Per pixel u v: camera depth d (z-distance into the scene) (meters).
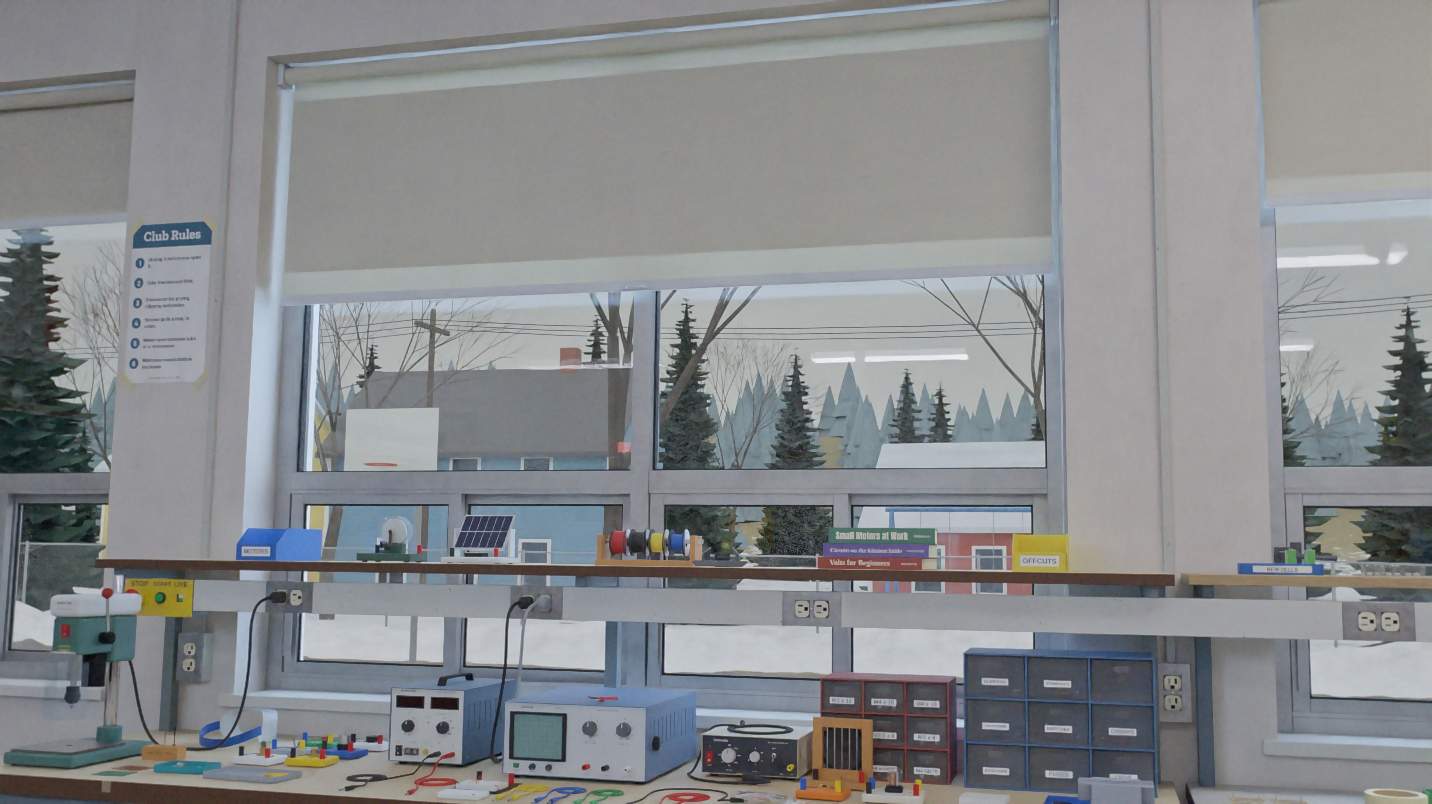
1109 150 2.957
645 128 3.349
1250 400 2.823
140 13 3.681
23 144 3.843
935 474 3.106
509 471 3.385
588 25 3.323
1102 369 2.908
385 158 3.533
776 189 3.239
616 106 3.378
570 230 3.368
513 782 2.613
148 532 3.488
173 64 3.633
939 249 3.119
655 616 2.849
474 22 3.407
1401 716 2.799
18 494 3.812
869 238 3.166
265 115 3.546
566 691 2.938
